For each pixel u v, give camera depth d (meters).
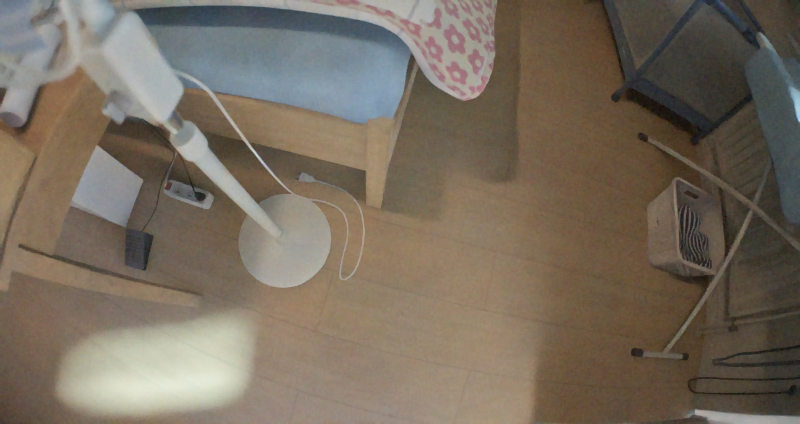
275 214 1.015
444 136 1.155
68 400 0.769
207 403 0.842
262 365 0.895
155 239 1.005
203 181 1.078
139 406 0.810
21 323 0.839
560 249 1.034
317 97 0.607
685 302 0.965
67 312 0.888
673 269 0.956
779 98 0.385
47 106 0.322
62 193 0.384
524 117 1.199
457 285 0.991
